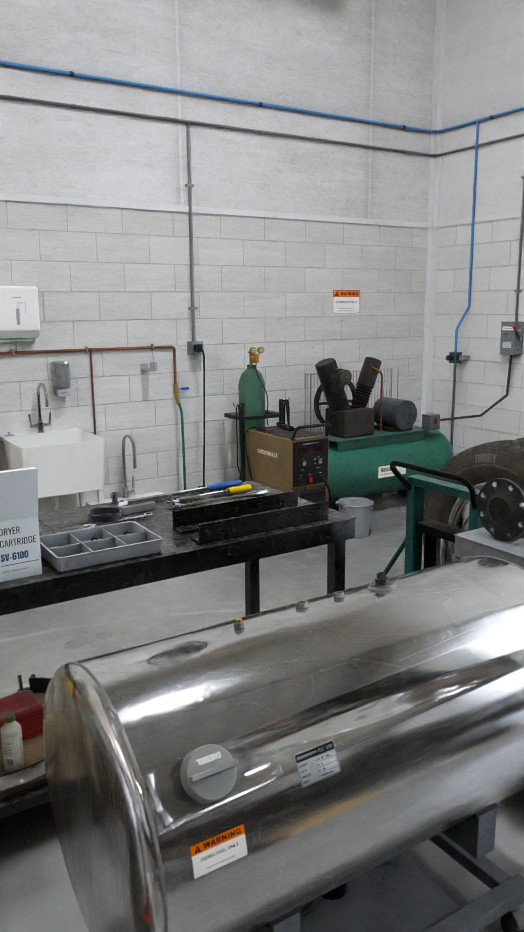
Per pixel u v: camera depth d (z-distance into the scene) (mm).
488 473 3630
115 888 1411
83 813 1521
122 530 2624
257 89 5702
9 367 5061
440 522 3561
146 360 5590
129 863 1344
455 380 6671
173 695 1494
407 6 6320
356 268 6502
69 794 1597
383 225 6581
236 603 4347
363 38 6138
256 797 1431
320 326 6400
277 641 1690
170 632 3966
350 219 6363
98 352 5379
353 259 6468
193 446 5931
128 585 2362
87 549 2371
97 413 5454
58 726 1633
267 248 5987
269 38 5683
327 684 1616
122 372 5504
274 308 6119
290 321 6225
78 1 4900
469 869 2094
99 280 5293
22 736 2617
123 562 2356
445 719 1698
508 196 6151
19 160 4872
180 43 5317
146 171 5343
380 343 6794
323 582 4665
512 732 1801
